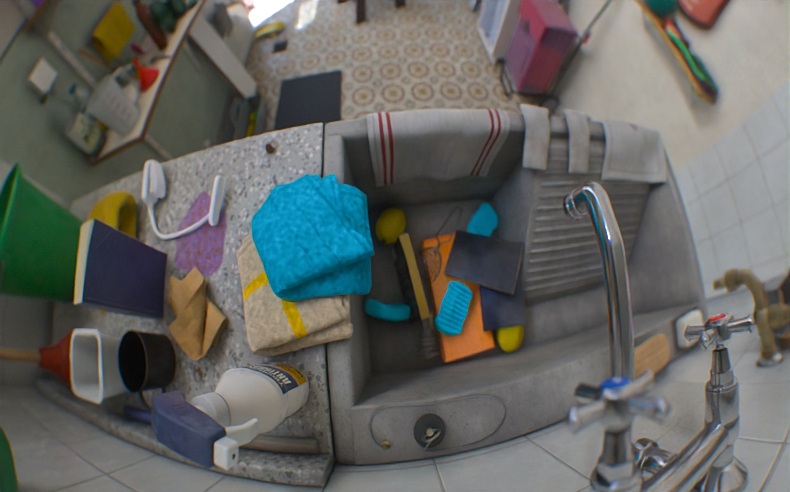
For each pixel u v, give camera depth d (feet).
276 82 5.377
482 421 1.092
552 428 1.045
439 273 2.164
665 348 1.002
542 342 2.117
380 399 1.214
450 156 1.742
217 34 3.914
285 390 0.869
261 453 0.992
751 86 0.871
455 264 2.072
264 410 0.737
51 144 1.154
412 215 2.438
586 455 0.710
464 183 2.162
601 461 0.302
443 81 5.297
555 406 1.092
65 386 1.001
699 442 0.261
